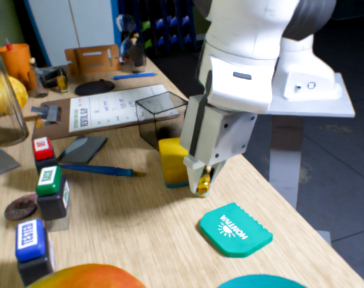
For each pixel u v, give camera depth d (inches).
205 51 16.27
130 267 16.79
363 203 72.38
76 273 10.98
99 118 31.52
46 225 19.88
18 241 14.66
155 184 22.46
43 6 83.21
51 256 15.46
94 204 21.18
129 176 23.19
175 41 199.78
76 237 18.85
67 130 30.07
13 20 82.86
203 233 18.35
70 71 43.85
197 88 136.39
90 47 42.72
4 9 73.27
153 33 168.76
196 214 19.67
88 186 22.86
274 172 50.08
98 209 20.74
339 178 80.27
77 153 26.24
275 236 17.77
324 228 67.16
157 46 179.62
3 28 66.96
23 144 28.73
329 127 101.34
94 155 26.13
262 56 15.31
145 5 173.55
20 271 14.37
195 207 20.20
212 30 15.86
